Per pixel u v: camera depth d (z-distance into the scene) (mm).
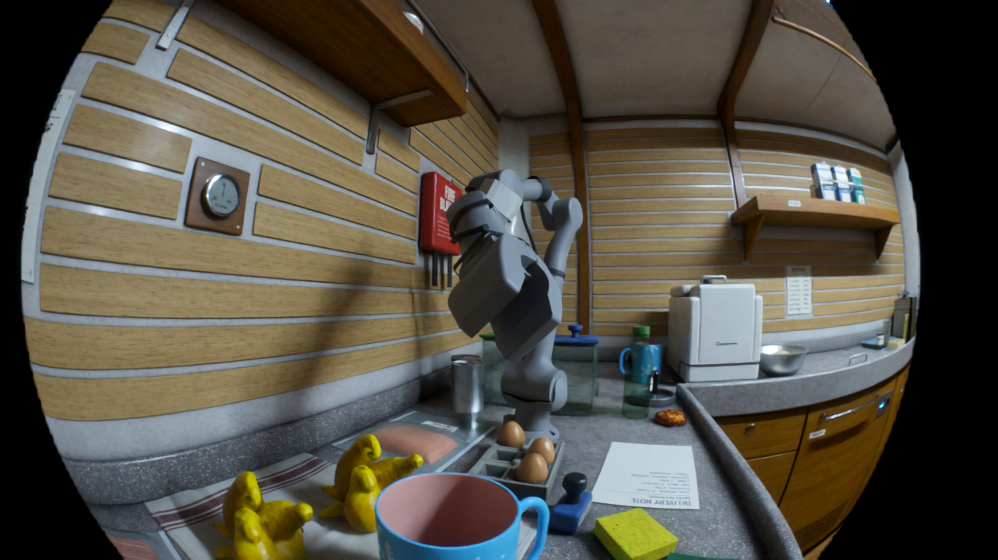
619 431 583
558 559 248
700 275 1208
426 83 588
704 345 814
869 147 727
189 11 240
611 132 1388
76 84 98
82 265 178
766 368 764
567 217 657
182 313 309
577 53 1040
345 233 595
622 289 1334
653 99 1259
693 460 407
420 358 841
